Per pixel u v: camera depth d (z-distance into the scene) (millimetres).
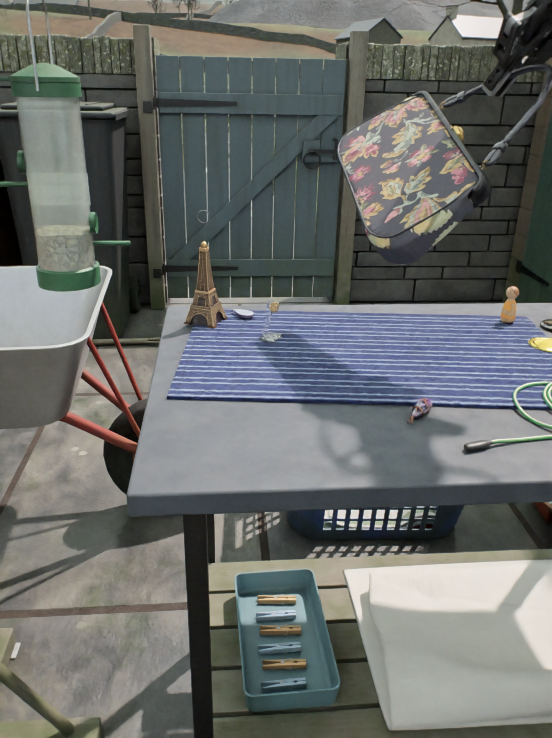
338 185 3168
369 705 980
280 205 3187
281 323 1014
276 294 3382
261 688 984
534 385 820
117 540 1662
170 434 700
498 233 3404
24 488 1864
